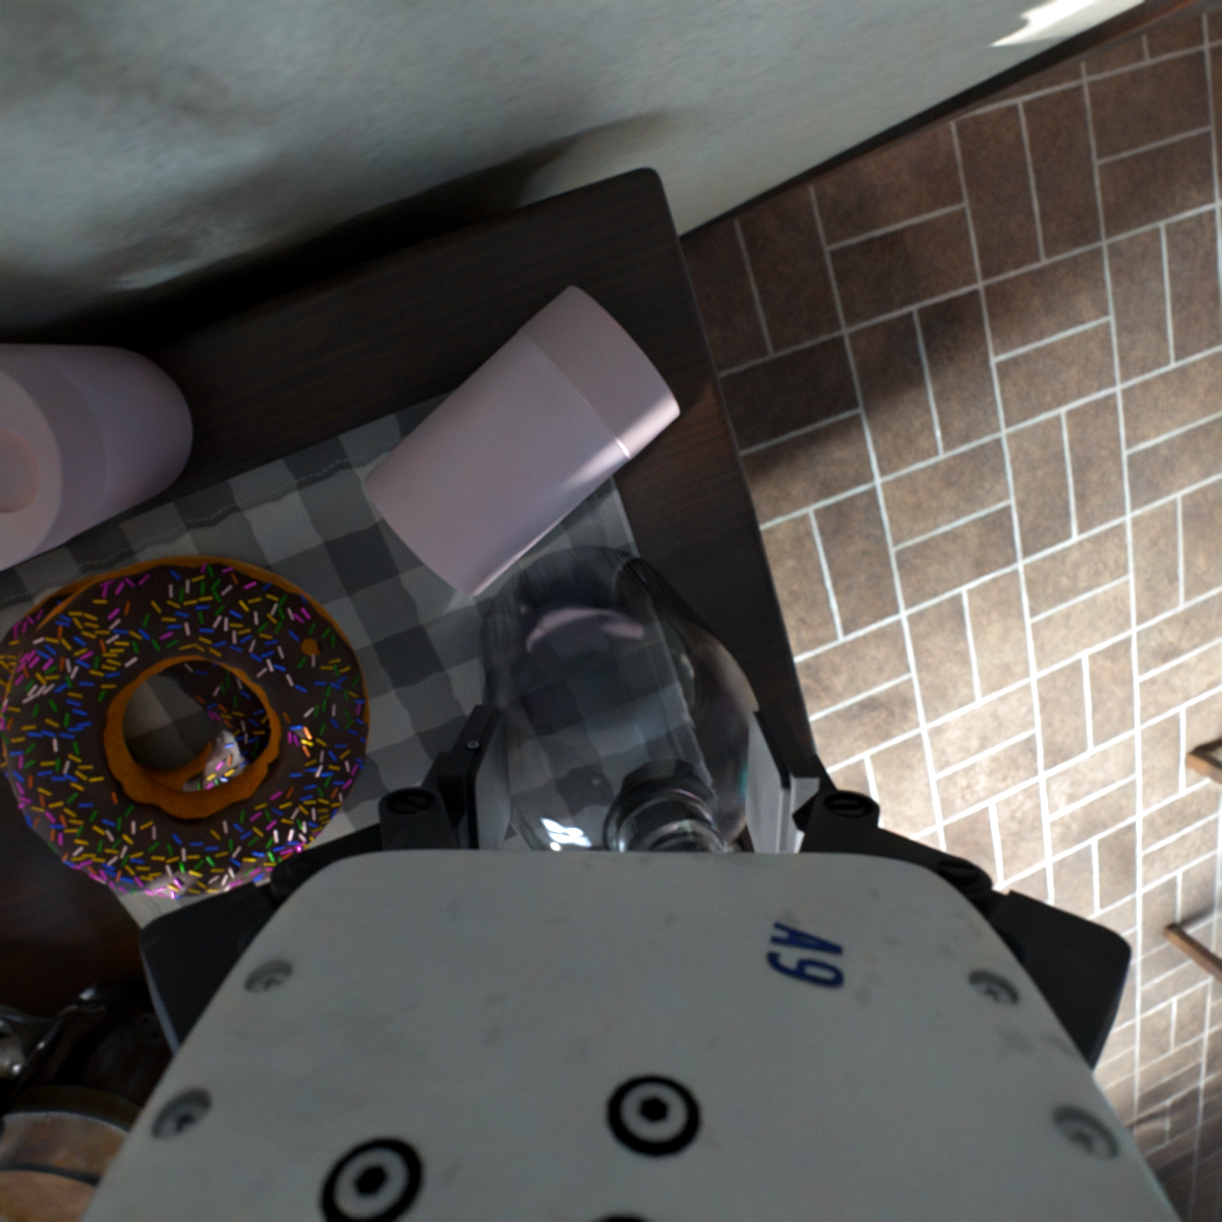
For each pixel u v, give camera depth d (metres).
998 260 1.173
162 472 0.215
